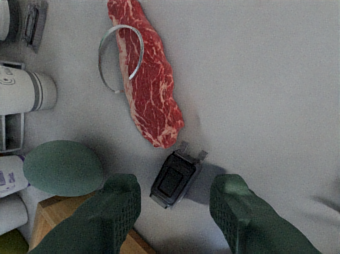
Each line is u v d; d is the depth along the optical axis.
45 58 0.234
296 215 0.108
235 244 0.078
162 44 0.137
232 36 0.111
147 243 0.184
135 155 0.174
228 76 0.117
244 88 0.113
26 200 0.356
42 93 0.218
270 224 0.073
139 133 0.166
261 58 0.105
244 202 0.088
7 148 0.309
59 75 0.223
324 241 0.103
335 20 0.086
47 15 0.216
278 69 0.101
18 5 0.249
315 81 0.094
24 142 0.316
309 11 0.091
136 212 0.107
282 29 0.098
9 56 0.292
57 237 0.067
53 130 0.253
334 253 0.101
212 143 0.130
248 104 0.113
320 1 0.088
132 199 0.099
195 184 0.143
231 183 0.100
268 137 0.110
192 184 0.144
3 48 0.300
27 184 0.268
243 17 0.107
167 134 0.137
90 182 0.167
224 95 0.120
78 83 0.204
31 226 0.365
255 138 0.114
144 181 0.173
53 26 0.213
